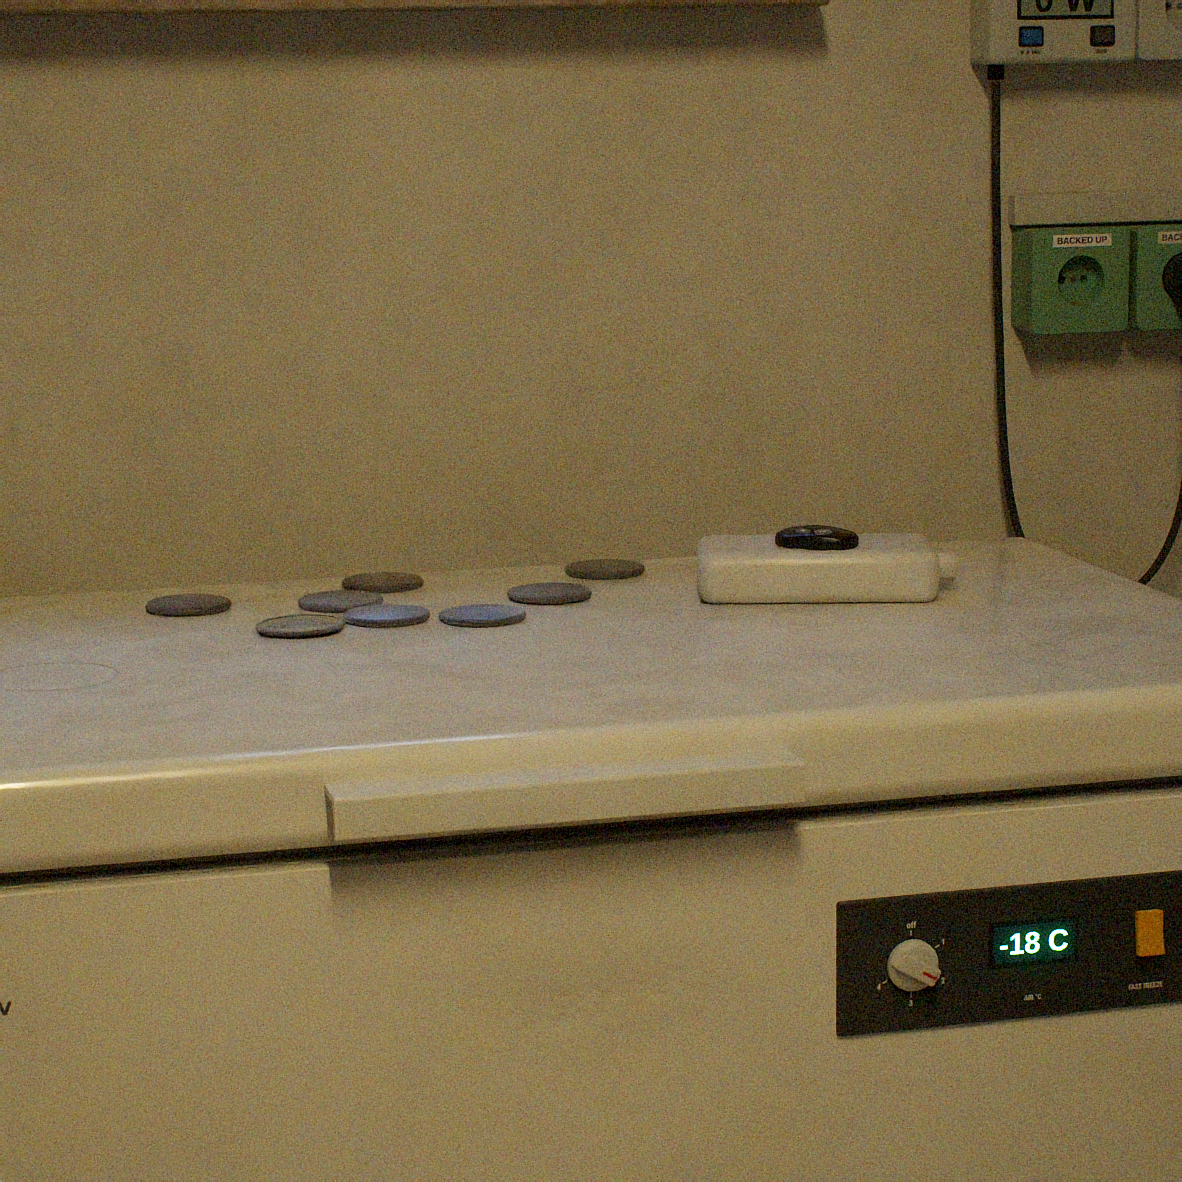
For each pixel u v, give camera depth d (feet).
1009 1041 5.480
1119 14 7.394
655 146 7.300
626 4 7.019
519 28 7.159
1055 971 5.468
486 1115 5.236
